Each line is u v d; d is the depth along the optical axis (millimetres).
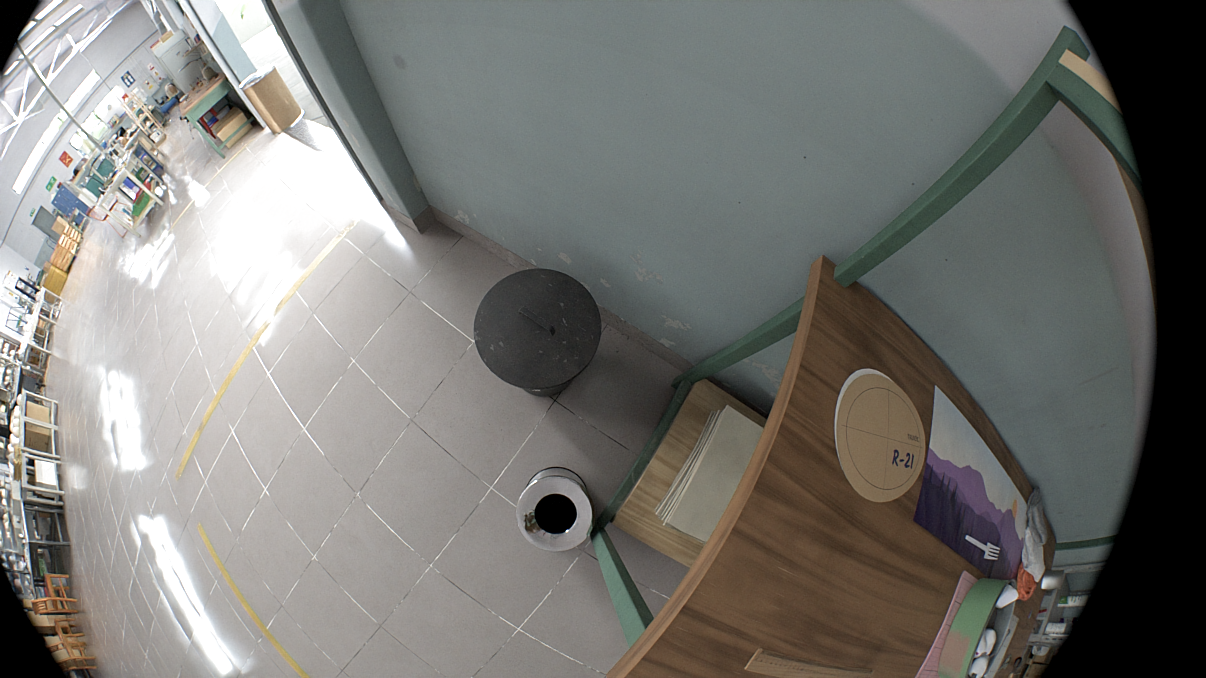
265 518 925
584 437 1116
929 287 297
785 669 179
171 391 1132
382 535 953
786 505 276
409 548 939
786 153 354
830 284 392
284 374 1206
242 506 930
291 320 1320
